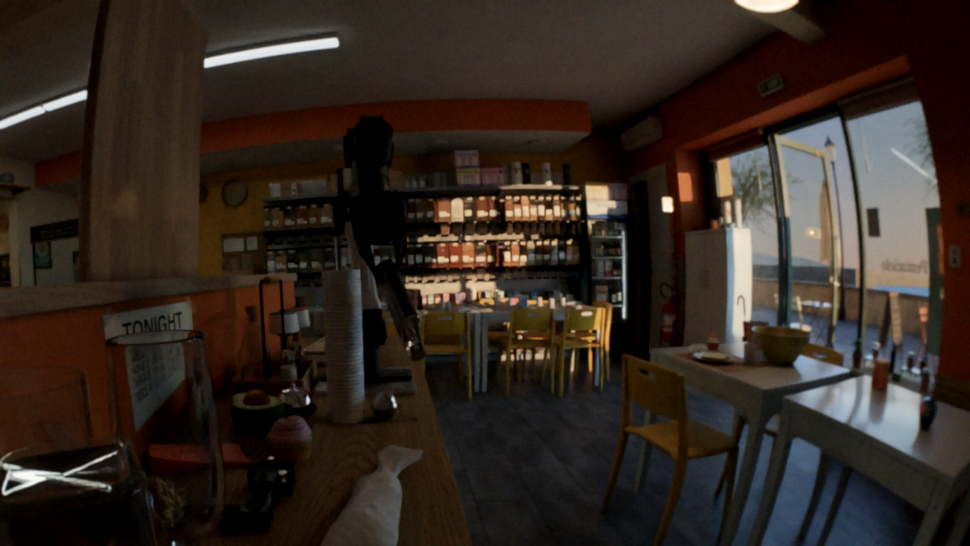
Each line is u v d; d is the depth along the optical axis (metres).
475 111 4.322
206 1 2.439
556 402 3.298
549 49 3.027
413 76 3.811
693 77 2.887
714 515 1.343
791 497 1.169
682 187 3.680
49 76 3.071
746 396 1.011
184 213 1.005
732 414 2.349
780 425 0.813
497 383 4.012
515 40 2.959
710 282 3.308
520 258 4.907
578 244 4.870
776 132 2.222
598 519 1.602
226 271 5.962
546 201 5.145
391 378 0.904
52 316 0.441
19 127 4.024
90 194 0.659
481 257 4.989
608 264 4.645
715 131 2.869
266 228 5.381
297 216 5.269
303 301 5.778
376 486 0.424
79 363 0.485
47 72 2.993
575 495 1.847
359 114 4.555
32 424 0.399
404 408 0.749
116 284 0.549
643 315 5.022
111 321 0.553
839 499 0.699
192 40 0.955
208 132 4.882
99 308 0.529
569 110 4.114
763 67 1.904
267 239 5.930
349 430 0.658
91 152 0.652
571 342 3.581
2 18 1.929
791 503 1.128
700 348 1.460
